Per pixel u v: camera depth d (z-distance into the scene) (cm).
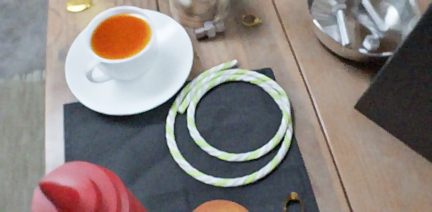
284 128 37.6
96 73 40.9
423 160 37.3
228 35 44.7
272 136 38.4
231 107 39.9
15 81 143.0
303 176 36.3
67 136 38.0
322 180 36.2
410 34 27.9
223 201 29.9
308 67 42.7
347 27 42.8
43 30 156.1
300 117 39.6
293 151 37.5
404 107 34.2
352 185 36.0
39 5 163.3
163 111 39.5
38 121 134.5
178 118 39.1
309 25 45.7
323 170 36.7
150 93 39.2
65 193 16.0
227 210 28.6
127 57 36.1
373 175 36.5
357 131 38.8
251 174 36.3
